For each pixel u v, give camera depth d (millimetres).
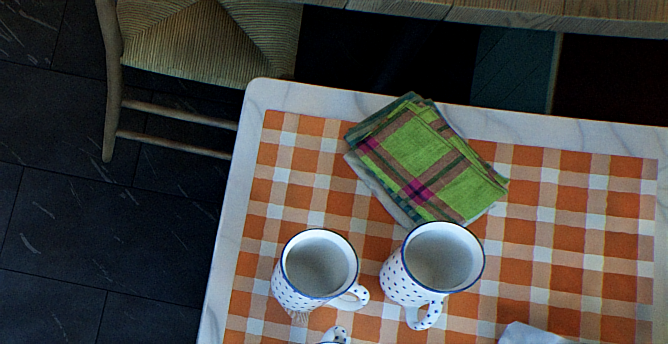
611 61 1246
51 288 1633
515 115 906
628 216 866
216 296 843
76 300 1625
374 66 1790
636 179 879
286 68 1284
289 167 890
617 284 844
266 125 907
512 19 959
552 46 1353
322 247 789
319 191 879
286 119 909
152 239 1667
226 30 1303
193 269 1645
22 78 1790
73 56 1807
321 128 904
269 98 918
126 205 1692
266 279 848
